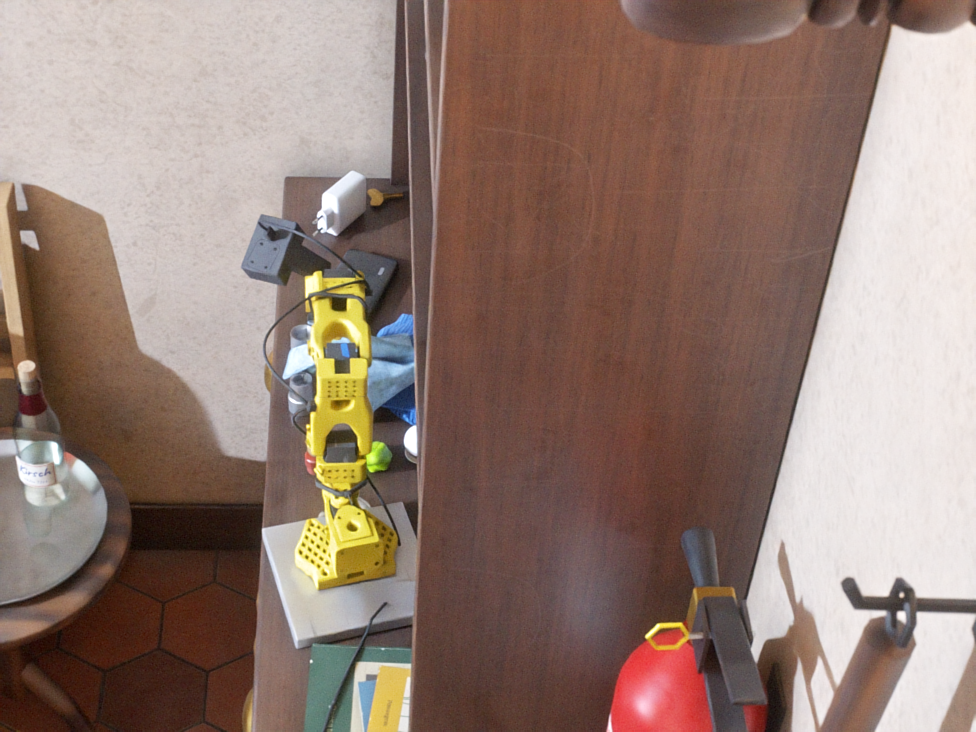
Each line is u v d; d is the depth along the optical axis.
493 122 0.989
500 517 1.220
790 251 1.067
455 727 1.391
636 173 1.019
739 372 1.135
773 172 1.024
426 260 1.598
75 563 2.258
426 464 1.179
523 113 0.986
